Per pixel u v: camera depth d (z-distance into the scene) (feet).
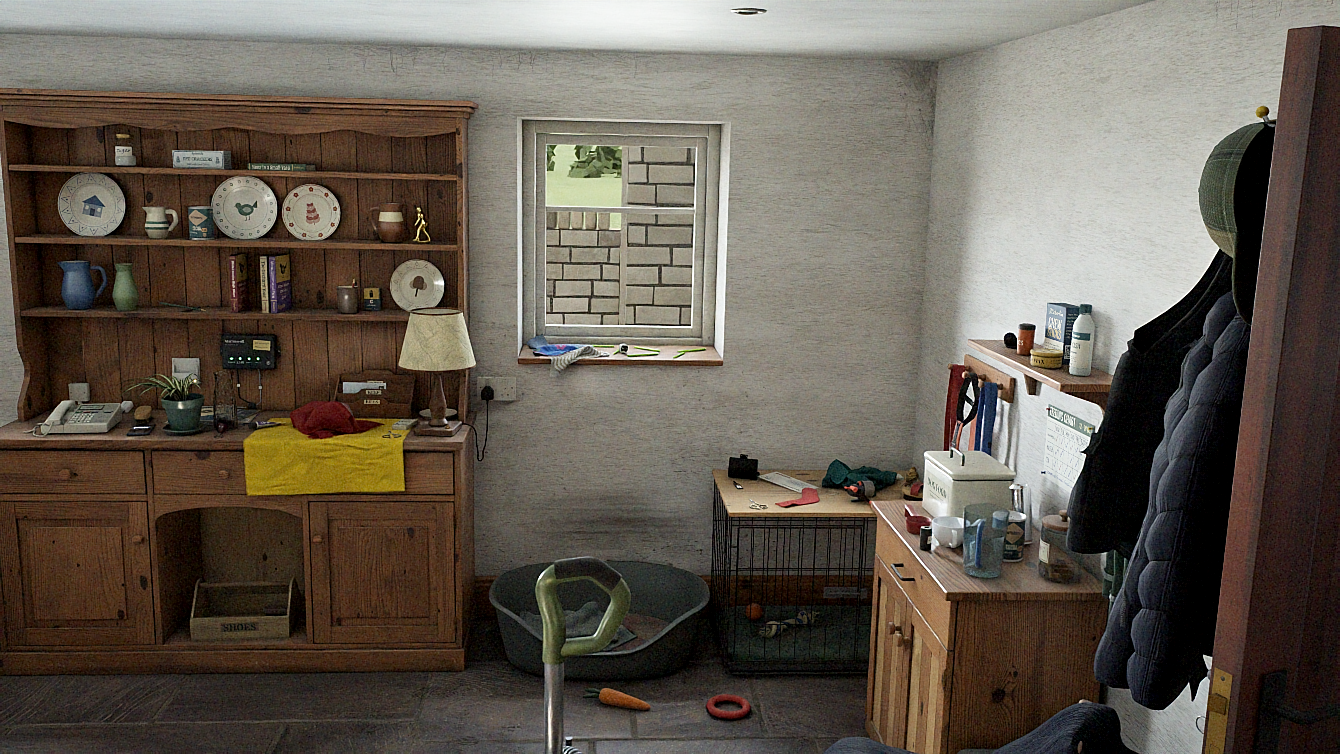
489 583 14.962
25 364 13.536
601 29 11.410
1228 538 4.784
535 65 13.825
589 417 14.678
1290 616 4.838
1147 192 8.808
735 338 14.599
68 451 12.778
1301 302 4.513
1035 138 11.021
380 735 12.016
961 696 9.284
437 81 13.792
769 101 14.070
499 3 9.641
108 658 13.224
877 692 11.461
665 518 14.992
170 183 13.712
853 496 13.511
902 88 14.137
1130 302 9.061
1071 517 6.778
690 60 13.922
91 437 12.775
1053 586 9.231
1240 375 5.314
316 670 13.403
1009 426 11.614
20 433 12.887
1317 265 4.514
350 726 12.191
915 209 14.427
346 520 13.155
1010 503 10.231
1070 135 10.223
